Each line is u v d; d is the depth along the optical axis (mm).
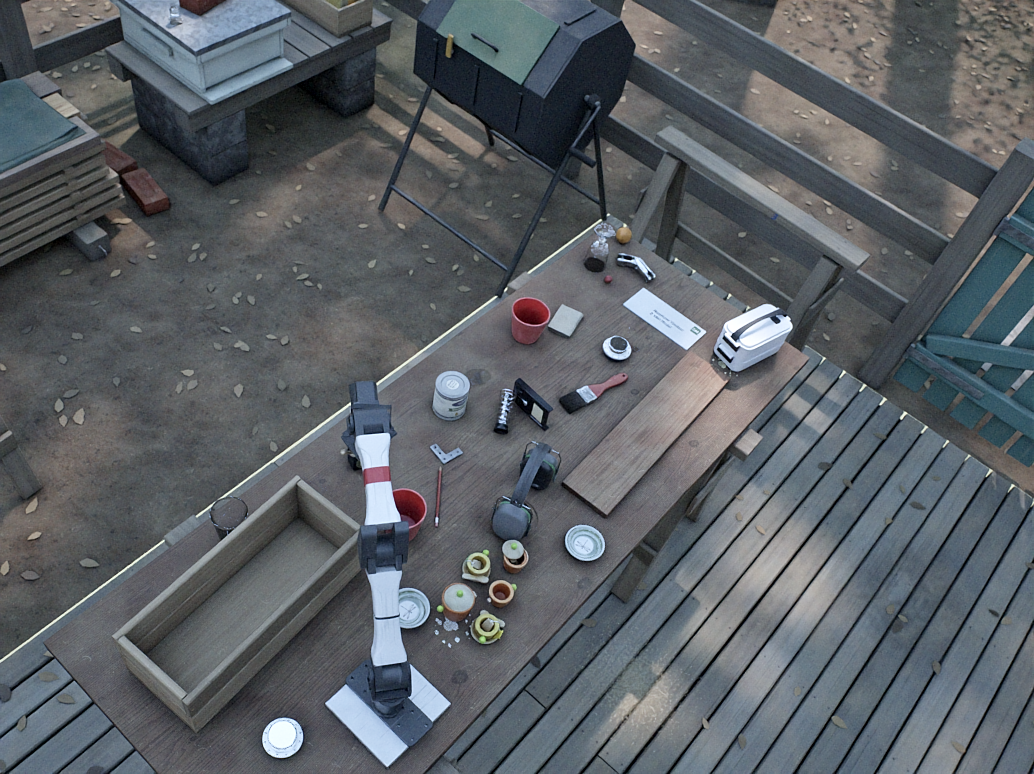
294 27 4068
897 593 3248
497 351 2633
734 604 3133
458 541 2252
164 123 3985
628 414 2538
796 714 2928
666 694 2909
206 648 1977
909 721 2966
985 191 3089
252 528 2024
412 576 2180
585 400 2549
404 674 1877
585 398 2553
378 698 1900
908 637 3147
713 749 2823
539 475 2340
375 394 1948
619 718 2842
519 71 3223
